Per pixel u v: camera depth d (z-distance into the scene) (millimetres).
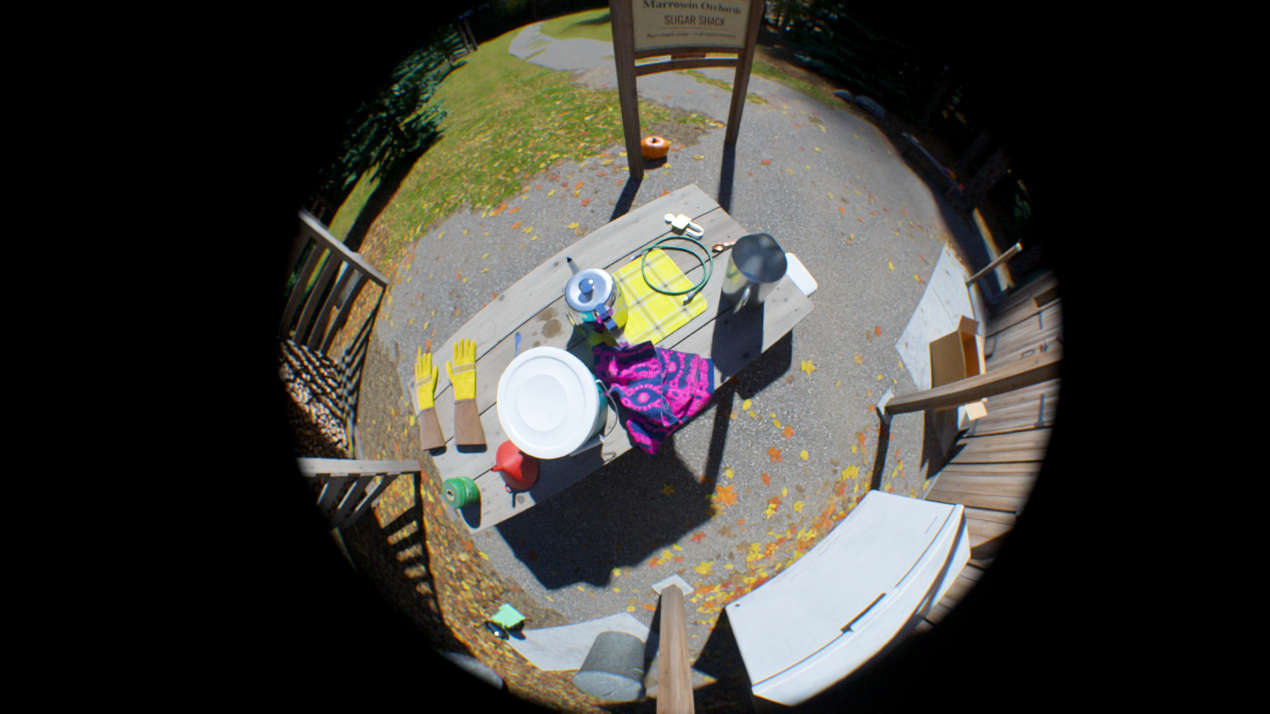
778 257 614
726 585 1082
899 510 815
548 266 757
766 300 726
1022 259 1725
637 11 535
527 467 561
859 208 1910
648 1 475
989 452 722
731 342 691
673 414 612
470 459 584
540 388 460
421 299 1619
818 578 813
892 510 865
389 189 2443
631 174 1882
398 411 1330
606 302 561
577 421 445
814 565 941
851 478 1264
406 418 1322
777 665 346
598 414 469
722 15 659
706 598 1049
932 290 1685
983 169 1367
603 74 2999
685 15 631
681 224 778
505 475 526
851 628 346
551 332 696
